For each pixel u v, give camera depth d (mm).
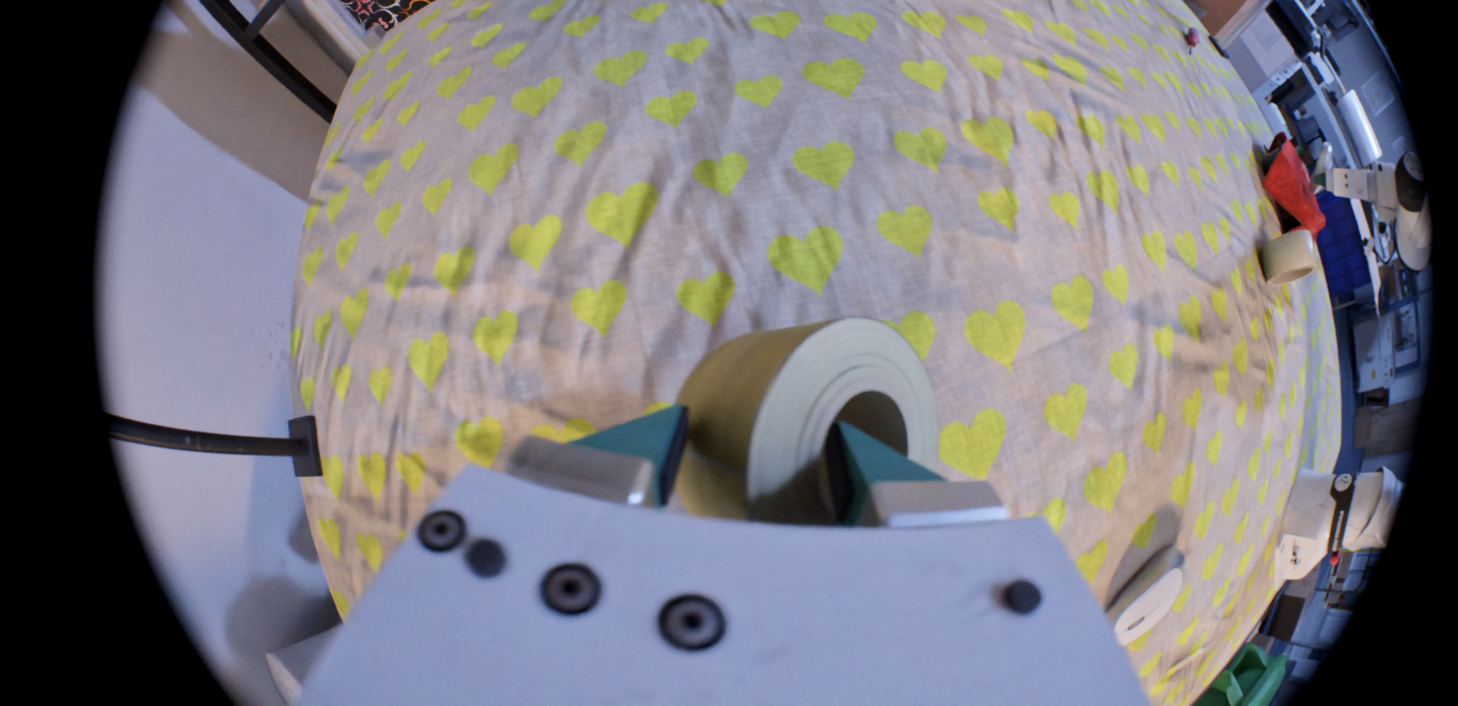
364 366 222
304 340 225
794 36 294
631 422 90
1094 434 213
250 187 377
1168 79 318
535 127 272
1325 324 223
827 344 103
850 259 244
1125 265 245
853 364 108
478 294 238
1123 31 336
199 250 220
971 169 262
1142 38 339
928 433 125
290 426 191
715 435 98
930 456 125
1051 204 256
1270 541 149
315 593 306
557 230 249
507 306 236
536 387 223
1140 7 371
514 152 267
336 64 640
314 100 491
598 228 249
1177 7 409
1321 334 219
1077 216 254
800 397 95
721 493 91
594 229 249
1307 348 216
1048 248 247
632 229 249
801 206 252
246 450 116
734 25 298
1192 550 175
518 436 215
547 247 246
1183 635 144
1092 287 240
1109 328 232
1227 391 213
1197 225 258
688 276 241
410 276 241
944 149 266
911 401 121
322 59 569
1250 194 277
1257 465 187
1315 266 152
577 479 60
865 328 113
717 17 301
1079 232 251
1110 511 197
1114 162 270
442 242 248
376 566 178
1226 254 251
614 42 295
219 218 280
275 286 472
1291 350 218
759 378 96
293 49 431
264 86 359
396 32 337
